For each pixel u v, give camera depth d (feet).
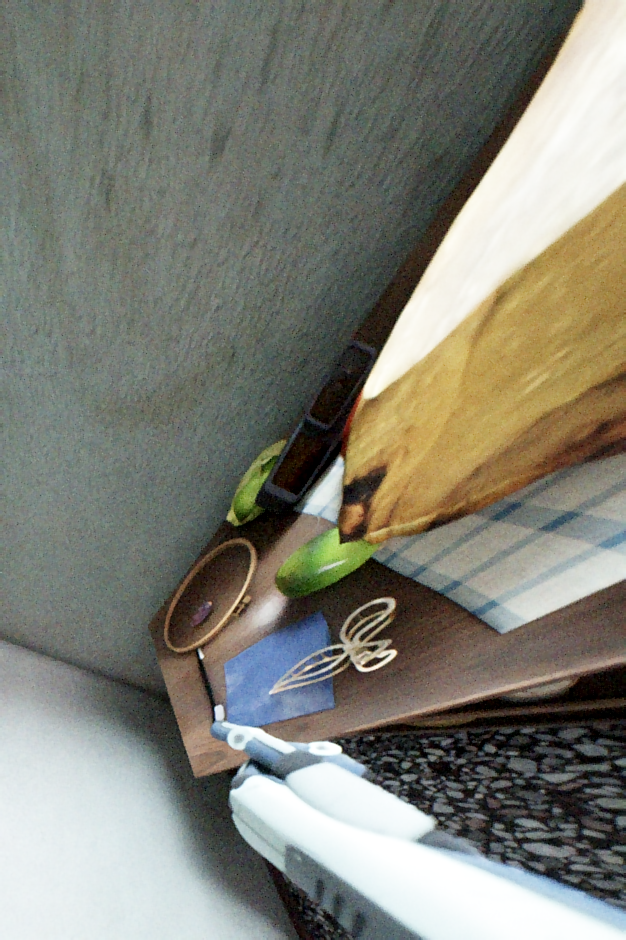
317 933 2.411
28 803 1.450
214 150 0.807
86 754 1.895
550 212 0.391
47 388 0.984
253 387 1.059
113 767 2.000
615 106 0.384
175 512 1.323
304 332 1.004
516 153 0.432
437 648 0.632
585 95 0.404
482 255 0.424
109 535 1.370
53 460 1.117
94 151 0.785
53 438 1.070
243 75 0.775
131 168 0.800
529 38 0.846
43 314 0.895
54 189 0.801
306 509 0.925
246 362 1.015
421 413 0.477
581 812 1.626
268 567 1.008
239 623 1.085
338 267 0.944
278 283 0.932
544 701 1.098
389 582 0.715
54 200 0.808
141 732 2.462
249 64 0.771
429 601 0.656
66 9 0.722
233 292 0.923
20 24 0.724
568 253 0.385
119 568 1.533
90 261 0.855
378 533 0.625
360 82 0.811
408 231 0.943
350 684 0.739
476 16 0.813
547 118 0.421
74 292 0.879
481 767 1.823
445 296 0.440
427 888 0.207
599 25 0.415
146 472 1.181
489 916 0.190
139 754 2.278
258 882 2.414
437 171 0.902
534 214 0.401
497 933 0.186
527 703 1.118
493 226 0.425
